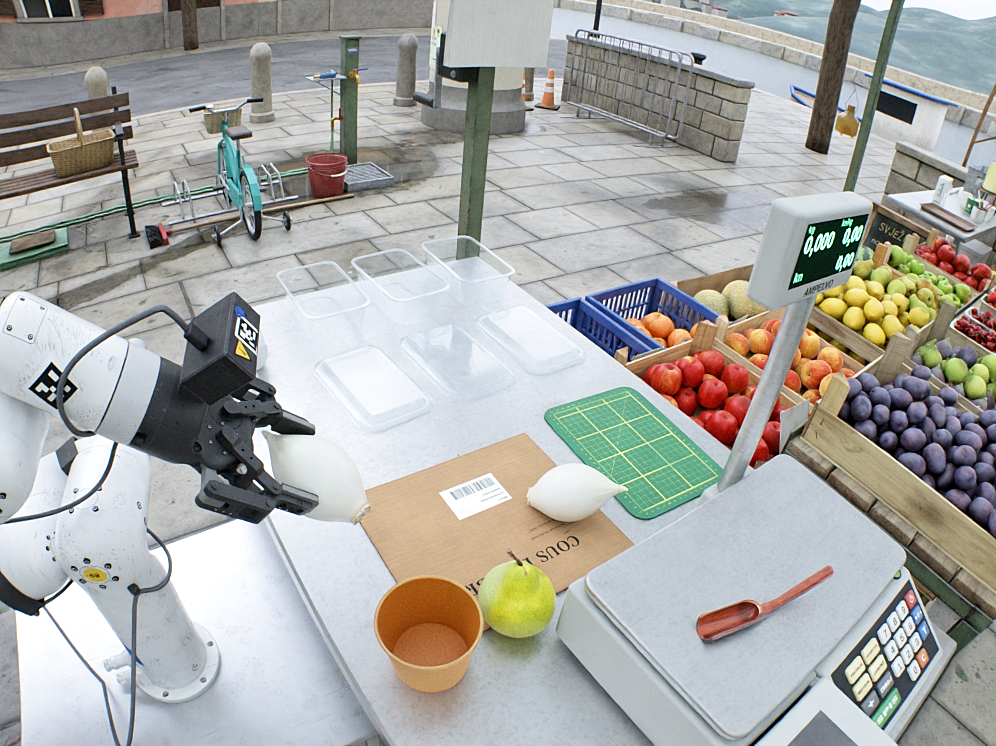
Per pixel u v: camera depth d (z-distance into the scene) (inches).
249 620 29.58
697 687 17.71
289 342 39.55
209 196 148.90
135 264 116.22
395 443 32.84
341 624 23.69
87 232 128.83
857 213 19.84
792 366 51.08
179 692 25.03
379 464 31.45
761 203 186.12
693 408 46.64
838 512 24.51
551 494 27.85
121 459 21.82
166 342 94.59
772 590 21.02
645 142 232.44
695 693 17.53
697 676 18.05
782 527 23.68
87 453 21.34
